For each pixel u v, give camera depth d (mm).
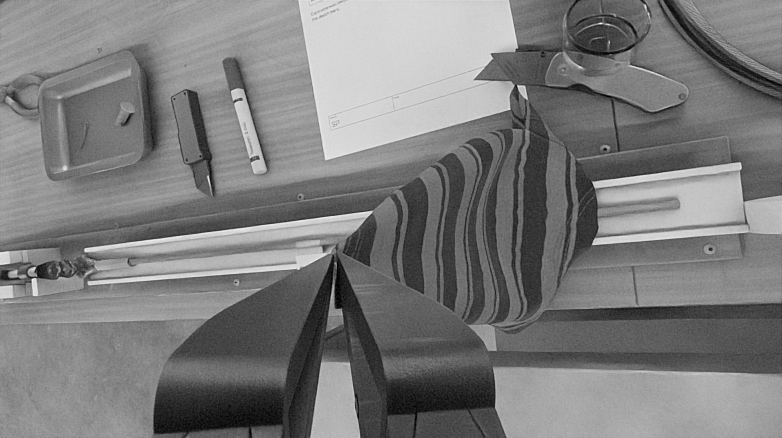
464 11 380
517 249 302
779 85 299
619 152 327
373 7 413
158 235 513
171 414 63
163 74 520
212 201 495
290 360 70
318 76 438
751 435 305
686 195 273
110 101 552
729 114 310
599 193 292
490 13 371
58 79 557
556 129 354
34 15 614
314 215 429
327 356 464
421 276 197
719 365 330
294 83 449
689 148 309
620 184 283
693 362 342
